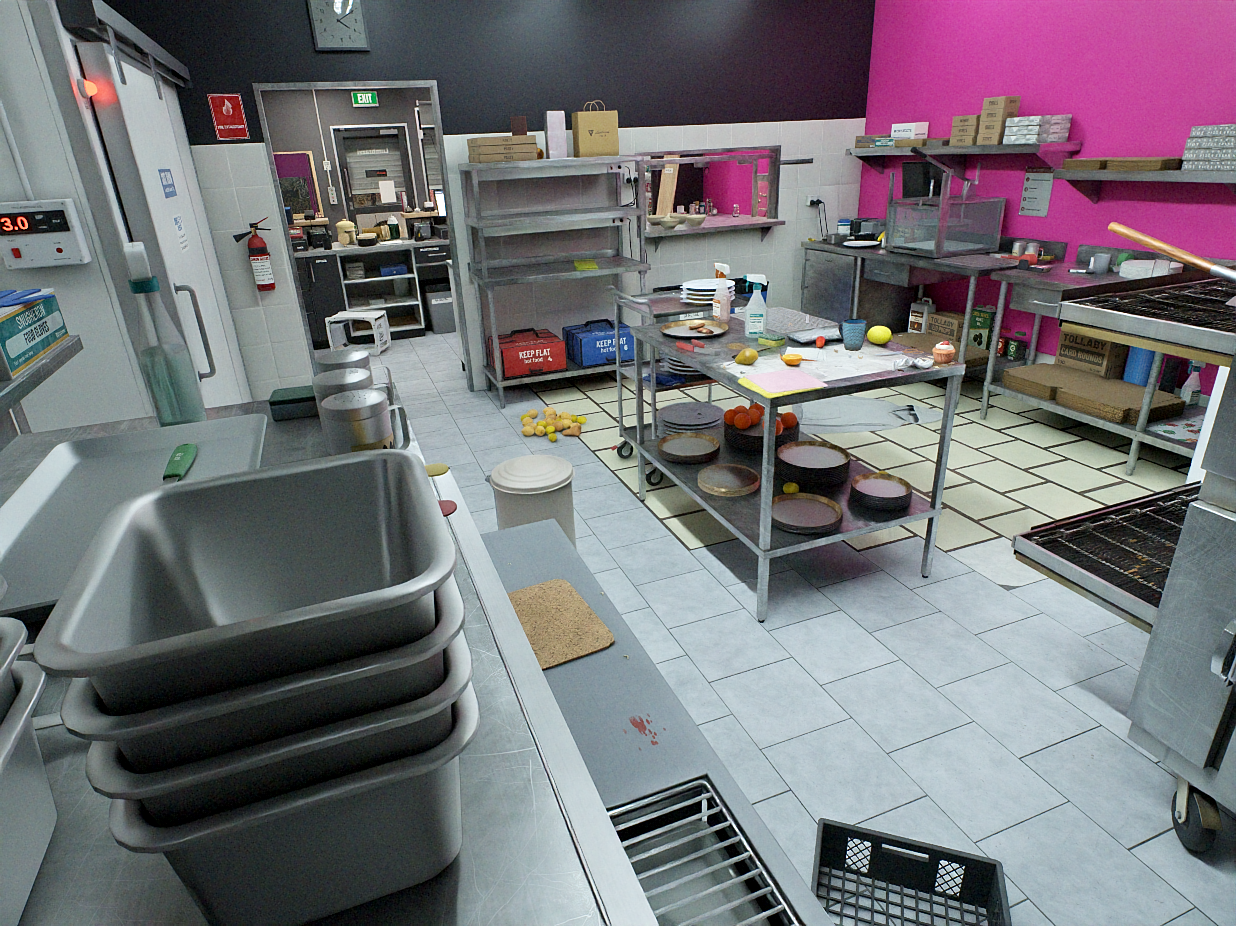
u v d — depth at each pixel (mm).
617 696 1119
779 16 5437
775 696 2387
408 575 454
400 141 10650
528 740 477
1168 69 3855
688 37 5257
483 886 383
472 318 5412
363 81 4633
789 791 2038
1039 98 4553
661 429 4044
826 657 2554
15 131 2294
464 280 5294
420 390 5694
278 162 8615
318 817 335
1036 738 2173
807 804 1995
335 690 314
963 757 2120
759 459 3373
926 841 1874
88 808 442
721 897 929
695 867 971
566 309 5646
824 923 781
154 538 399
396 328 7253
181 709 284
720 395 5249
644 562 3192
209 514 416
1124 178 3845
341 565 451
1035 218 4724
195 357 2941
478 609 617
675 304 3788
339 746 325
